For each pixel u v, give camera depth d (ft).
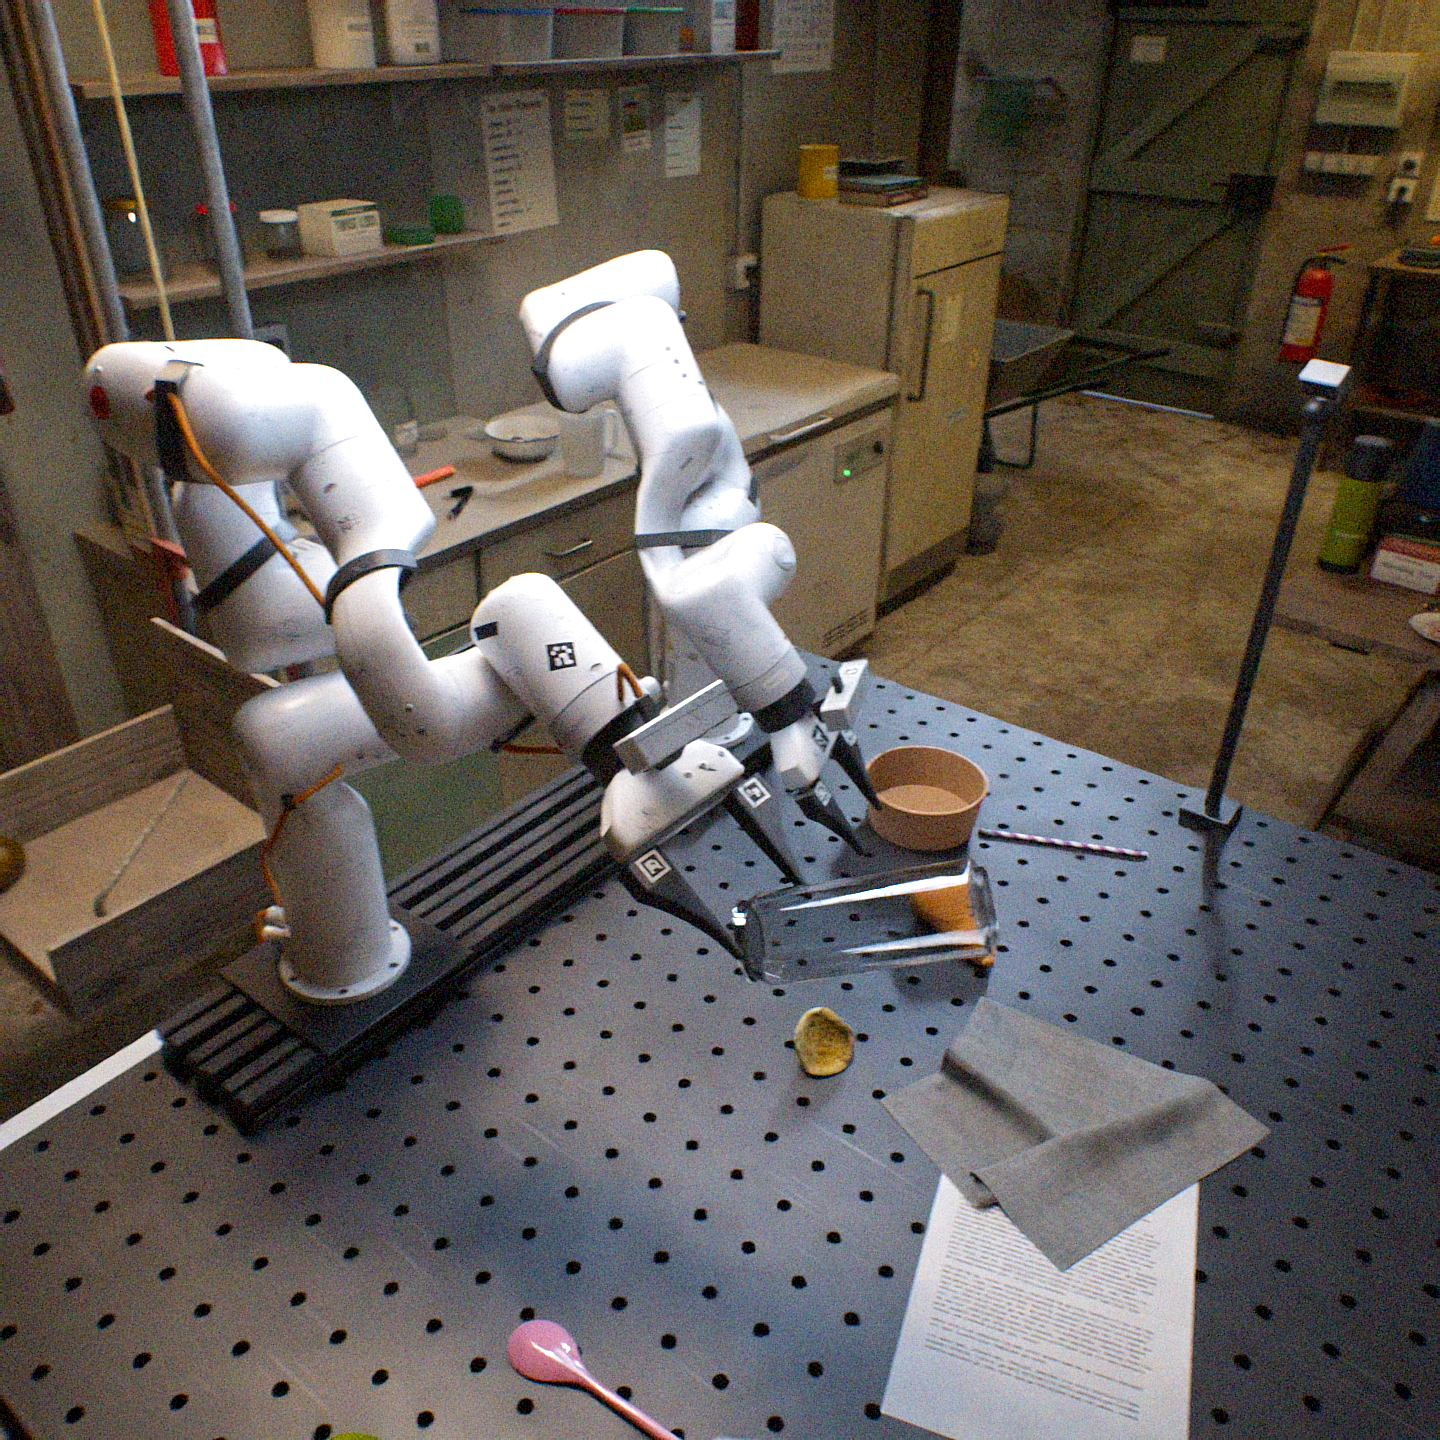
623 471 8.561
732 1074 3.778
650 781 2.761
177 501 3.337
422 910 4.233
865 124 12.617
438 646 7.636
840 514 10.842
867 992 4.092
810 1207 3.368
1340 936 4.357
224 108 7.440
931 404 11.923
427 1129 3.586
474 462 8.696
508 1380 2.943
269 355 3.293
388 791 7.713
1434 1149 3.556
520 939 4.289
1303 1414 2.889
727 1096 3.703
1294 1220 3.366
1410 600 7.614
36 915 6.021
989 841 4.825
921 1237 3.290
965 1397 2.916
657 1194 3.400
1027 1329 3.066
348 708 3.457
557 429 8.889
